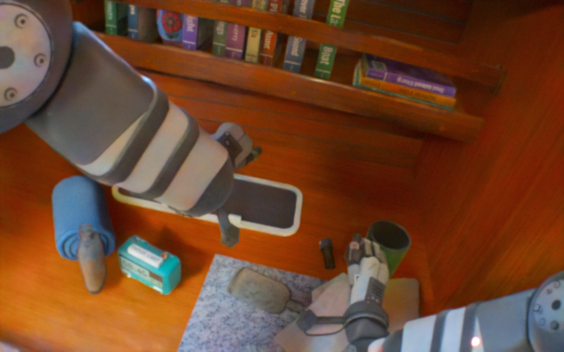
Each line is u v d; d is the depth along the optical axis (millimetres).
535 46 558
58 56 142
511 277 497
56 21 135
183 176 272
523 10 615
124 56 725
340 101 714
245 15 656
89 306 593
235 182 909
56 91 163
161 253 630
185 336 586
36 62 131
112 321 581
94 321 574
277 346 601
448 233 742
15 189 759
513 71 617
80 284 621
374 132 1042
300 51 713
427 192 919
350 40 654
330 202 912
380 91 739
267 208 852
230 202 846
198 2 653
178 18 744
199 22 714
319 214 871
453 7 876
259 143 1058
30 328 540
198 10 662
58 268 635
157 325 592
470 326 332
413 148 1063
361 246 626
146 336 574
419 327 402
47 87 145
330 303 643
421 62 655
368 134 1045
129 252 618
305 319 510
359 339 498
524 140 544
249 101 1005
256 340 603
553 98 489
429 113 699
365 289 561
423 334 390
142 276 625
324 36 657
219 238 763
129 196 803
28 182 783
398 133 1042
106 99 183
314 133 1047
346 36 651
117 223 744
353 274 584
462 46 888
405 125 721
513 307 301
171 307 623
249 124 1037
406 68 767
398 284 718
